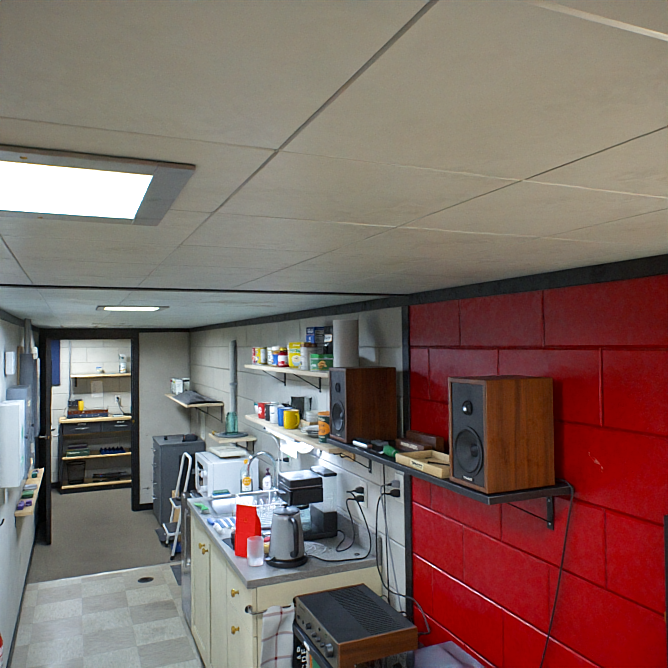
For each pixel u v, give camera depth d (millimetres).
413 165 654
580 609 1595
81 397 8028
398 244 1183
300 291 2231
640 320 1424
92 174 661
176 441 6180
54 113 498
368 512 2749
